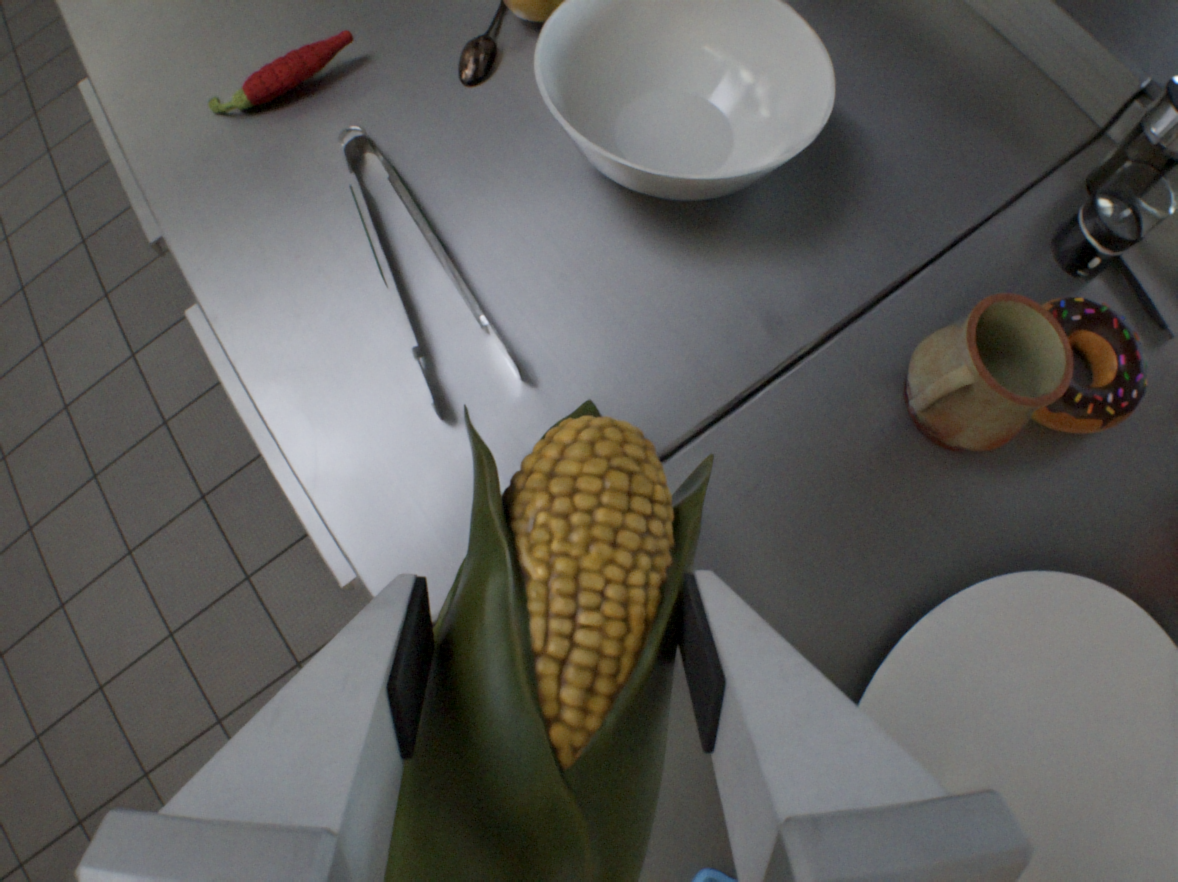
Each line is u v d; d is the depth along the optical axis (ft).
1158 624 1.212
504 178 1.512
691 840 1.169
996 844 0.246
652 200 1.504
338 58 1.610
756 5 1.393
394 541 1.297
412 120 1.554
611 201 1.500
